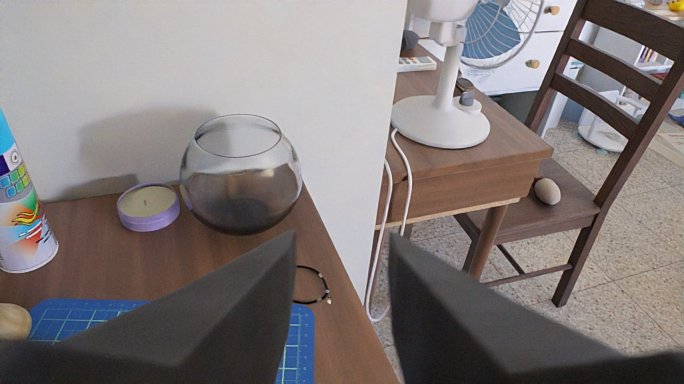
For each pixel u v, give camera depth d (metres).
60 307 0.484
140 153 0.638
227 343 0.058
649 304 1.626
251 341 0.068
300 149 0.725
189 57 0.584
